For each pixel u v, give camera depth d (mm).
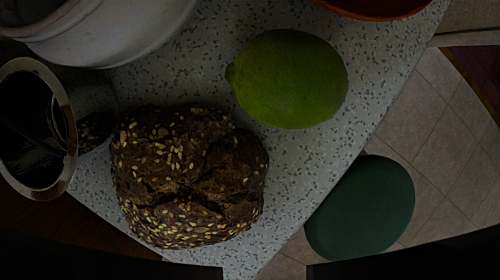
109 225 568
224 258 219
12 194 421
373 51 180
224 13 174
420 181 1016
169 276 55
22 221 393
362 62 182
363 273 51
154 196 164
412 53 179
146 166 163
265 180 202
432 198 1038
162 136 168
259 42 137
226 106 189
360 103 189
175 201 157
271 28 176
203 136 168
